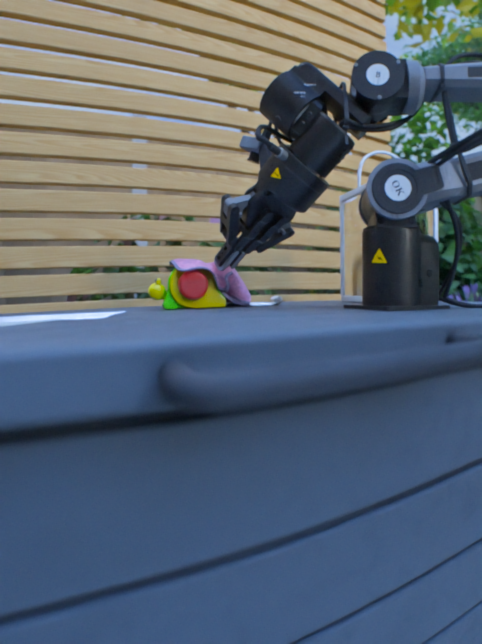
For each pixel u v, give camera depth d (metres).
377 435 0.226
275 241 0.456
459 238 0.358
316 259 0.908
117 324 0.234
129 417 0.160
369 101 0.329
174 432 0.167
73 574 0.151
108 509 0.156
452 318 0.231
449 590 0.301
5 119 0.572
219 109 0.750
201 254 0.777
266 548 0.203
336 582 0.229
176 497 0.170
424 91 0.325
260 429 0.187
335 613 0.233
